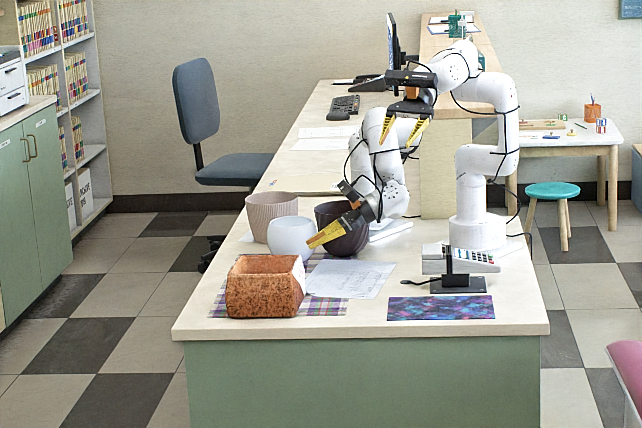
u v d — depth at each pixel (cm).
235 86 633.7
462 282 280.0
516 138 293.5
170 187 653.3
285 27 622.1
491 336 257.3
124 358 443.2
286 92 631.9
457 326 257.0
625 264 521.5
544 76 616.1
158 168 650.9
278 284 264.6
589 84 615.0
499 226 305.3
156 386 415.3
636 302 473.2
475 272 276.8
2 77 463.3
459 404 262.6
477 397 261.7
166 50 631.8
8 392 417.3
